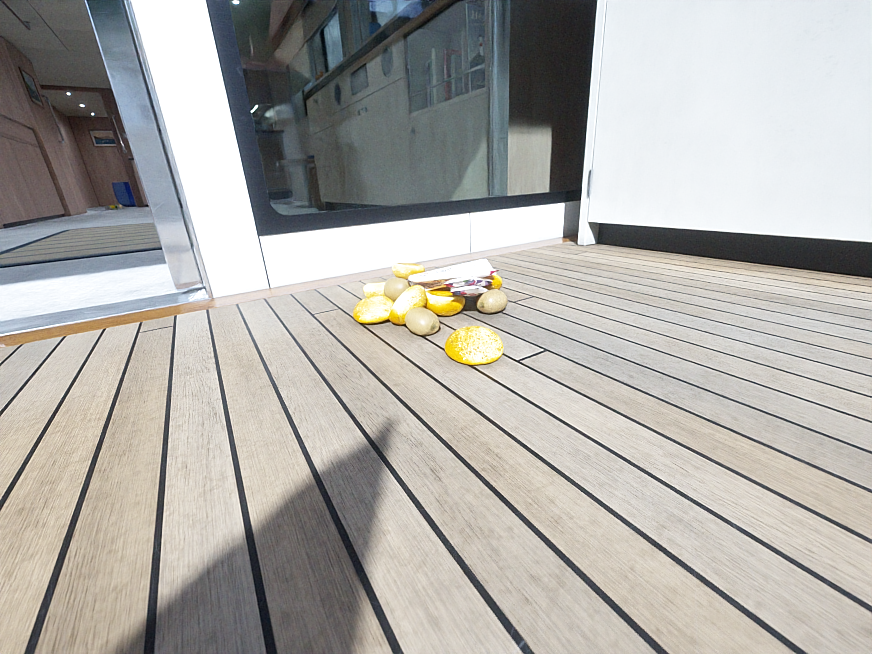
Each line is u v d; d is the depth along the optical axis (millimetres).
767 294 662
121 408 416
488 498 274
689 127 864
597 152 1066
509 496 275
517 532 247
